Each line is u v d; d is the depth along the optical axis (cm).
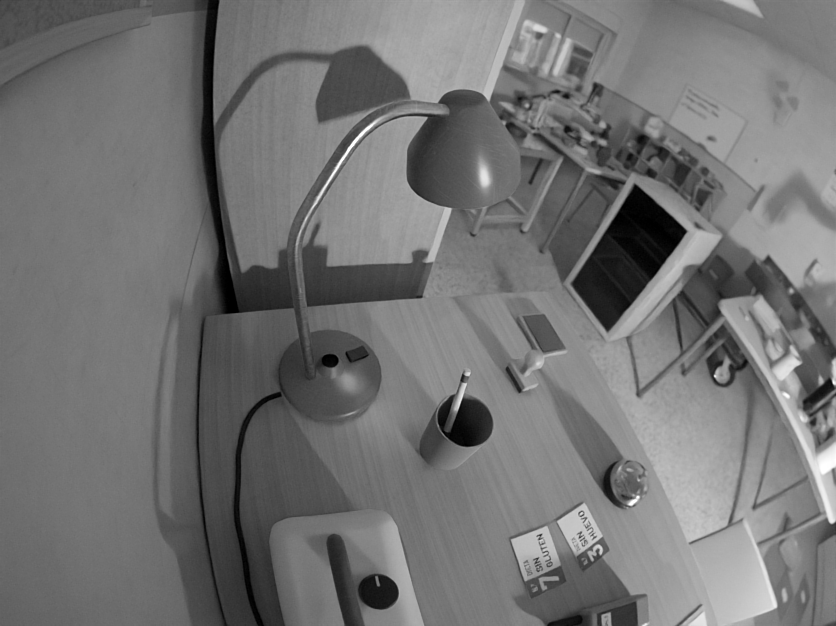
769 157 200.3
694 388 183.1
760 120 195.5
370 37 36.5
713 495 130.7
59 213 11.2
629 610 30.0
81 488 11.0
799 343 177.5
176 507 24.8
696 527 116.7
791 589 83.3
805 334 171.5
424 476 42.4
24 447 6.9
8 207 6.3
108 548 11.3
